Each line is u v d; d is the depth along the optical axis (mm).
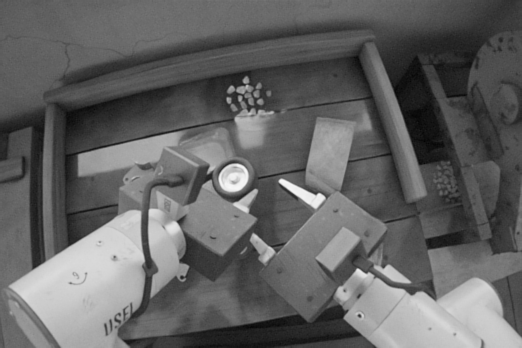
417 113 1269
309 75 867
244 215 363
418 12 827
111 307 221
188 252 321
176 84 857
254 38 855
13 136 845
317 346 1159
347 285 333
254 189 438
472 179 773
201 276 737
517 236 791
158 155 810
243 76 866
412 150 739
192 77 842
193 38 804
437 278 1098
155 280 266
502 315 371
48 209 704
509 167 718
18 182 808
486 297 376
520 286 1435
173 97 851
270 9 754
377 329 304
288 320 1420
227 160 441
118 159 808
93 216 771
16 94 802
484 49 710
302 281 352
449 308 383
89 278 215
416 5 796
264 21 795
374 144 817
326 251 293
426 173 1197
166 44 802
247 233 351
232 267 742
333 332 1265
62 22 623
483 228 741
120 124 833
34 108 896
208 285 732
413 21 866
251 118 834
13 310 198
